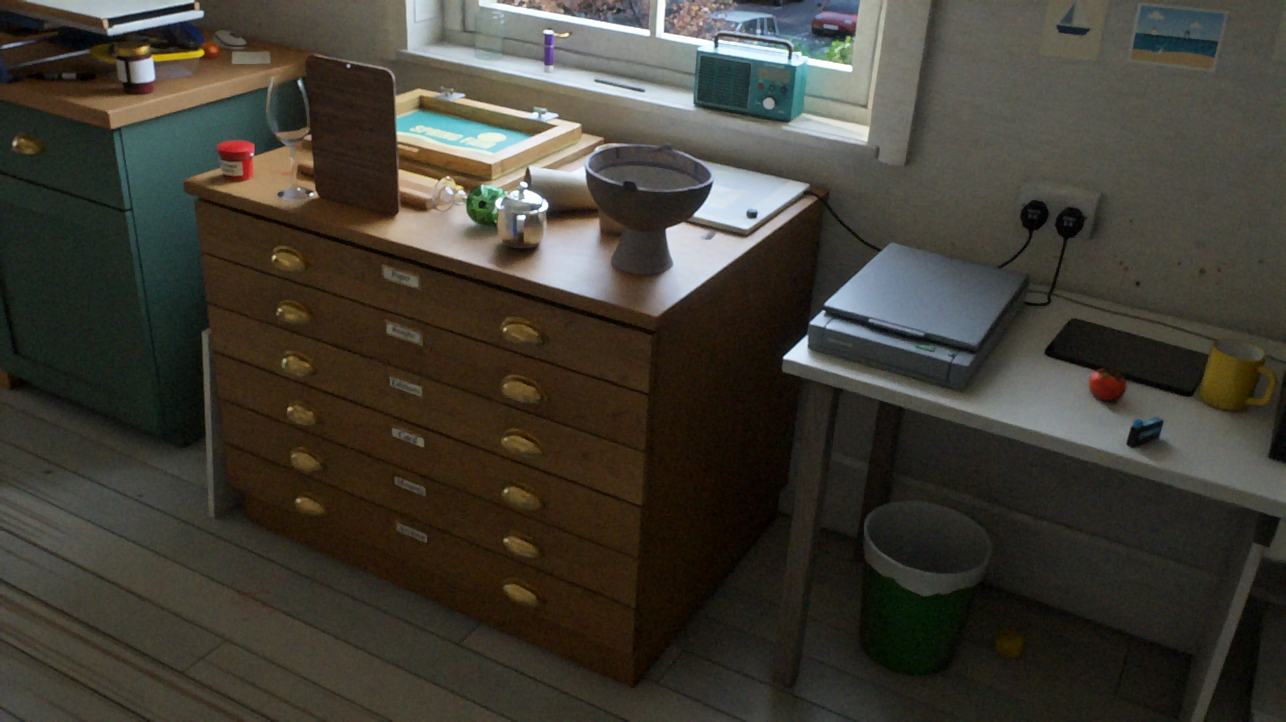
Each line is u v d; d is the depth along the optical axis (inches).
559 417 85.48
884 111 96.62
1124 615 103.02
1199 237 89.18
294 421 98.61
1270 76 82.95
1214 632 82.66
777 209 94.72
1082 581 103.73
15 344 124.81
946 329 81.02
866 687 95.86
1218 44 83.70
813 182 102.74
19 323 122.93
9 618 97.97
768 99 101.75
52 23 105.10
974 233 97.48
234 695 91.57
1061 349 84.13
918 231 99.77
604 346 80.98
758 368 98.57
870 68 102.13
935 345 80.20
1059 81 89.81
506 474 90.35
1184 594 99.61
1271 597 96.54
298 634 97.95
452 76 117.30
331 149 90.53
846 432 110.71
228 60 118.53
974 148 94.84
